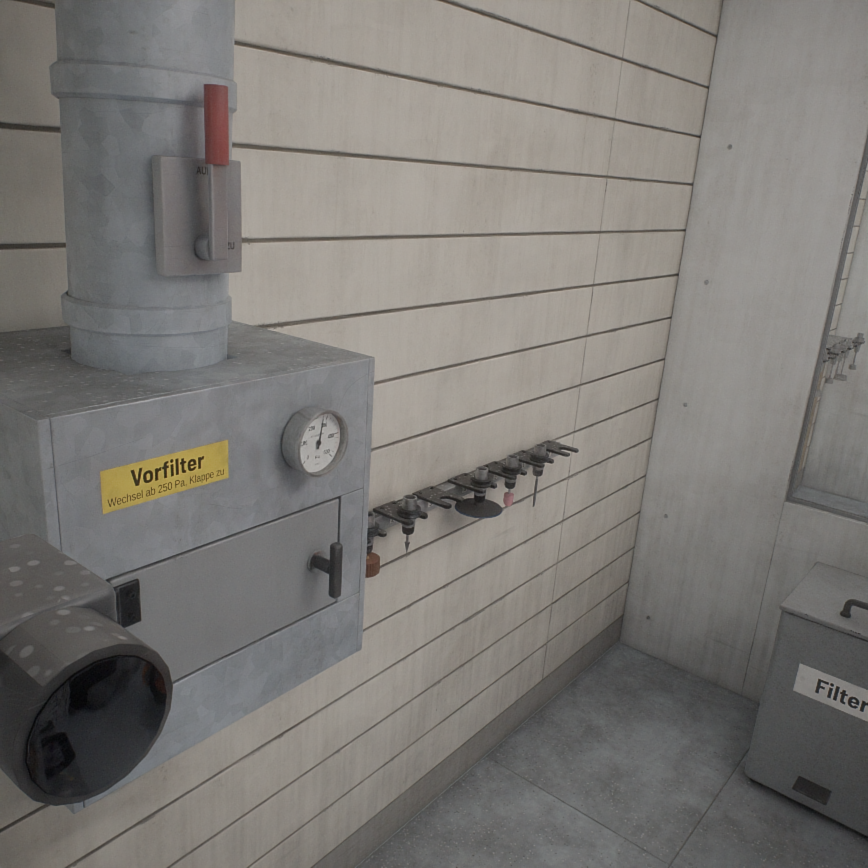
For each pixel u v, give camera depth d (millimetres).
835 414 4753
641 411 2730
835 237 2356
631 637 3085
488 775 2375
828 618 2176
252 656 997
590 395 2398
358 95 1401
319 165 1372
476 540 2094
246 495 923
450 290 1742
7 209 1003
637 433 2751
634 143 2219
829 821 2289
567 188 2008
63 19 786
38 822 1264
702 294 2641
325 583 1071
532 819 2223
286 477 965
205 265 867
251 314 1339
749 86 2422
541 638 2561
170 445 824
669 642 2983
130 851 1430
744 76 2425
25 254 1033
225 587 933
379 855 2072
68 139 826
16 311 1042
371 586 1789
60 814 1293
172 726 923
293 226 1362
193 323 894
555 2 1776
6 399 760
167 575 863
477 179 1718
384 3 1394
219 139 803
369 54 1397
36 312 1062
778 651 2269
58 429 726
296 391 943
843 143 2294
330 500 1042
